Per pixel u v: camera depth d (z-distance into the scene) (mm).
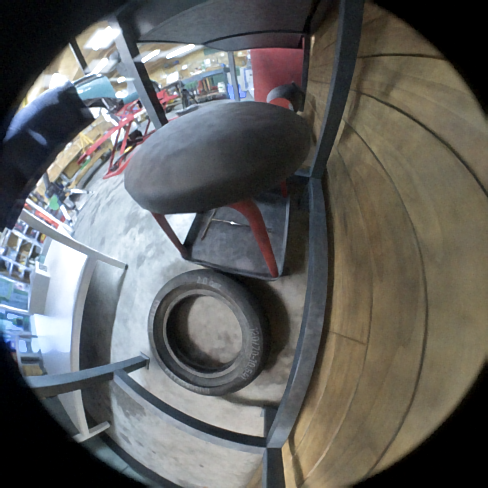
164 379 292
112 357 304
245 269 394
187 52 1748
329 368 172
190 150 100
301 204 546
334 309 248
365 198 196
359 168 211
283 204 485
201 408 240
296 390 164
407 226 98
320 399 138
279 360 326
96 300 439
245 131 104
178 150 102
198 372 261
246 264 400
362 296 168
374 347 101
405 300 83
